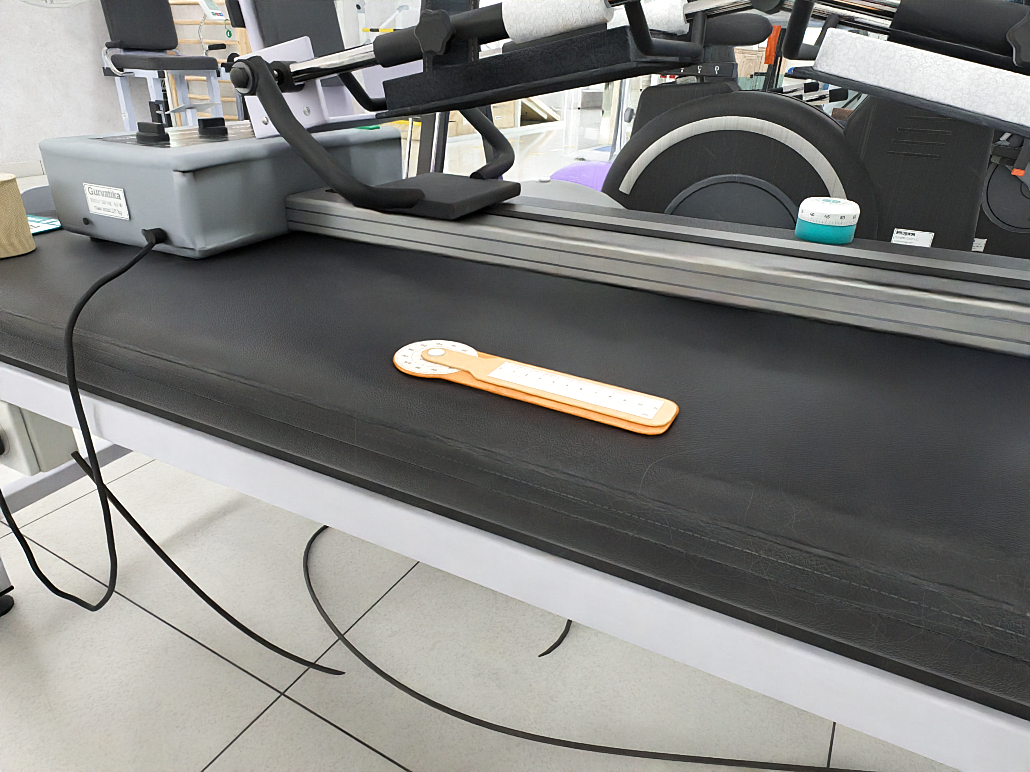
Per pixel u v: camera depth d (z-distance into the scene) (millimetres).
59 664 858
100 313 555
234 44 5239
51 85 3839
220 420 499
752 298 552
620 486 371
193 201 637
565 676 864
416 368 464
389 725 794
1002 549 314
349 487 467
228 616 811
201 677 847
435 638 913
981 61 572
